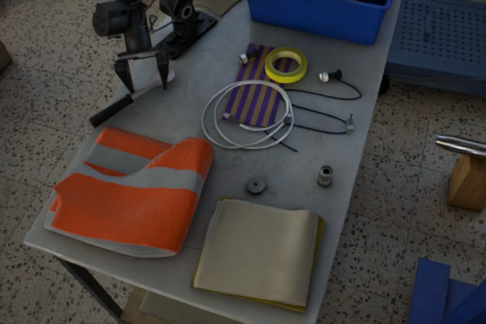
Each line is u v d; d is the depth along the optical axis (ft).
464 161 5.997
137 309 5.094
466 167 5.844
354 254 6.126
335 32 4.352
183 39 4.403
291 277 3.090
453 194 6.218
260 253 3.241
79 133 7.302
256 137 3.852
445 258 6.049
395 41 7.356
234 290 3.114
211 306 3.127
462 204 6.316
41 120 7.465
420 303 5.161
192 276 3.181
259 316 3.083
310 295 3.148
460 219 6.338
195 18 4.265
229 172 3.682
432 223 6.322
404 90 7.580
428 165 6.813
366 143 7.049
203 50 4.398
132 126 3.948
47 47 8.362
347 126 3.823
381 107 7.405
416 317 5.079
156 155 3.752
